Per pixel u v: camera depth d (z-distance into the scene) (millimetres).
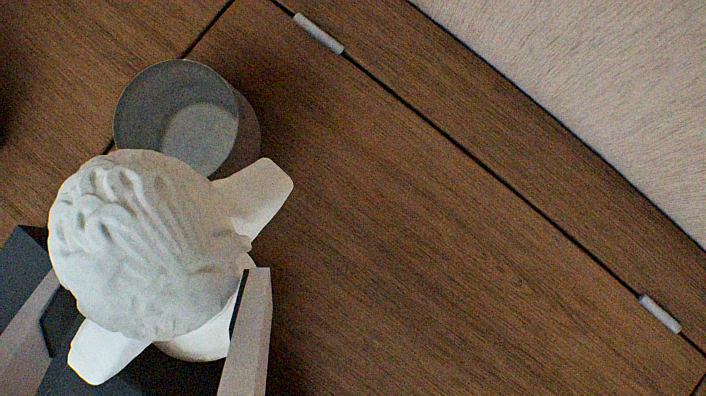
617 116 444
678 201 485
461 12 480
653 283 516
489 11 447
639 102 404
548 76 470
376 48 521
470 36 507
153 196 190
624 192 520
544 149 520
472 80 522
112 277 184
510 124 521
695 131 380
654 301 515
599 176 521
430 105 520
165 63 413
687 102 360
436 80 521
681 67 335
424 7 519
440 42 523
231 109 499
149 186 191
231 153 413
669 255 518
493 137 520
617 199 520
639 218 519
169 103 490
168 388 331
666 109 385
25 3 515
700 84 334
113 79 513
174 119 502
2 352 173
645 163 474
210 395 372
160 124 494
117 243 185
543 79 481
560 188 519
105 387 292
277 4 529
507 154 519
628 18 334
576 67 427
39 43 513
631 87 395
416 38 523
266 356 199
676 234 520
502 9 431
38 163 507
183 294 192
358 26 522
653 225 520
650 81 372
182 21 518
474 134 519
